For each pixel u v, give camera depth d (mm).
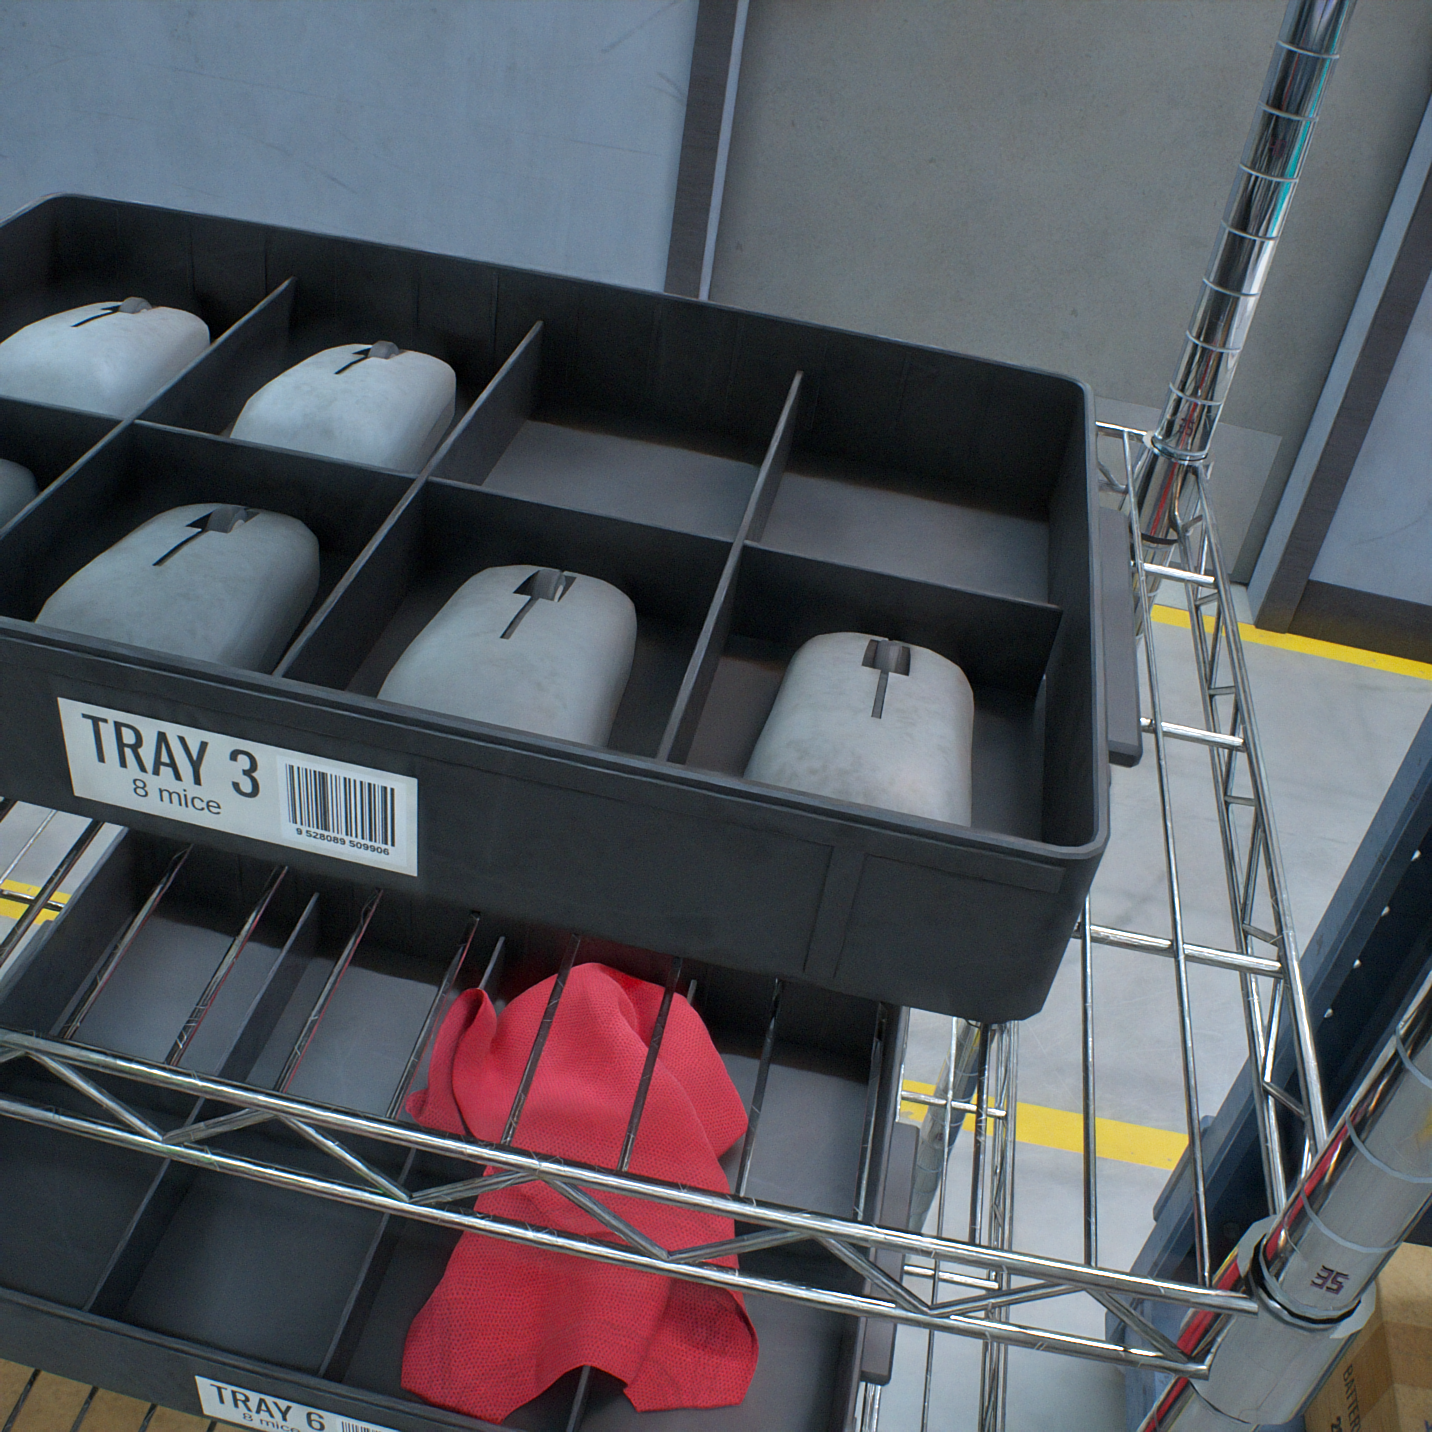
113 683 363
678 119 2015
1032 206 2123
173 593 406
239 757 372
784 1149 752
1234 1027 1656
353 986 796
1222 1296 334
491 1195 668
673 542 476
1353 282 2110
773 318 570
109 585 404
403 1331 645
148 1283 644
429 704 391
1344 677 2262
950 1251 336
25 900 830
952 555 552
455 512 483
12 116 2142
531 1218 673
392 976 805
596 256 2152
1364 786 2047
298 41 2021
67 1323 573
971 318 2239
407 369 547
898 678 432
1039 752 465
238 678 357
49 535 447
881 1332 637
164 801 386
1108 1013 1649
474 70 2013
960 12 1979
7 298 570
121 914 801
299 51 2029
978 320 2239
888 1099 719
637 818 362
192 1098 702
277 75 2054
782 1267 698
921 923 366
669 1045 743
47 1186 673
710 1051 746
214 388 538
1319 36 557
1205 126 2016
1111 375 2257
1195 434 665
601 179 2082
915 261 2200
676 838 363
